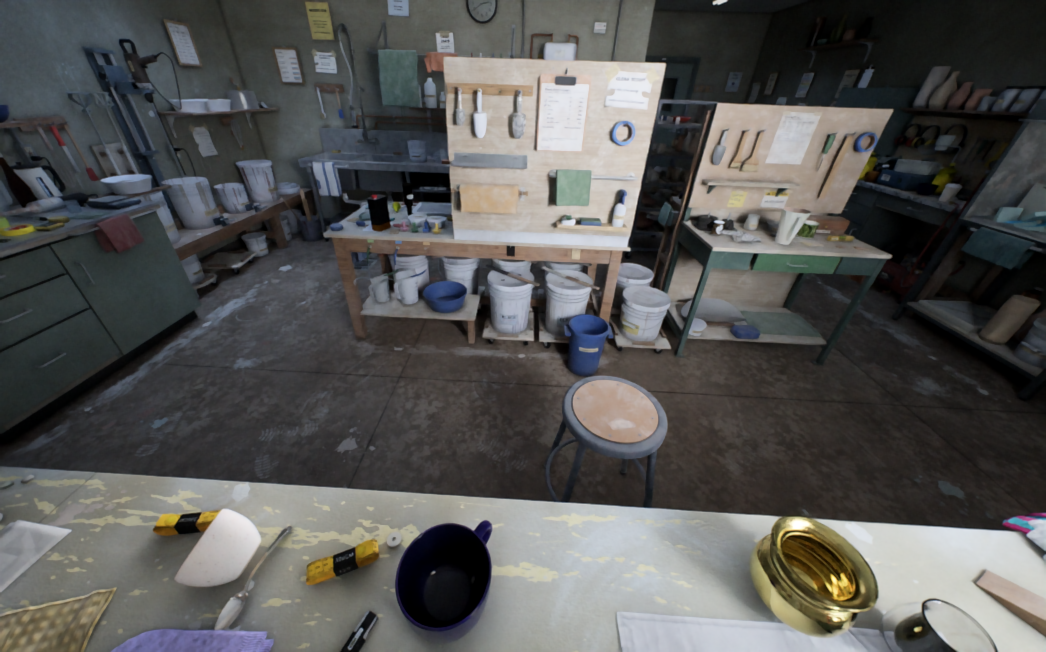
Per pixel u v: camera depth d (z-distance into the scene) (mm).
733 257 2107
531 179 1897
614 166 1844
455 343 2554
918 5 3544
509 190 1848
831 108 2086
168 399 2029
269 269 3482
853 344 2685
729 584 530
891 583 537
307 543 561
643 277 2703
